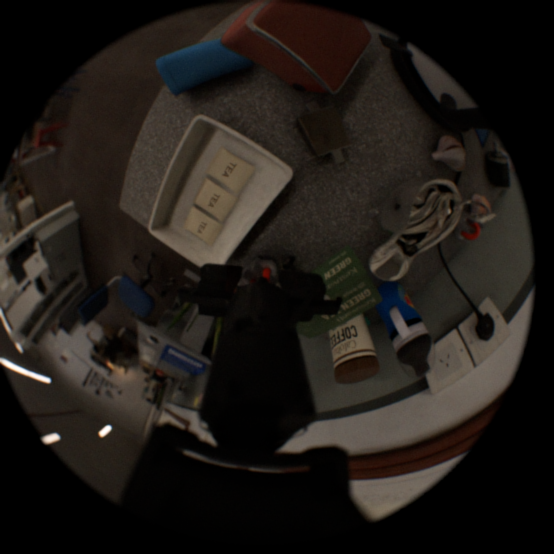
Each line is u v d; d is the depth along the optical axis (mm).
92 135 642
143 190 205
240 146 161
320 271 238
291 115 132
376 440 140
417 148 111
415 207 149
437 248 186
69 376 1889
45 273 869
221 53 56
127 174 187
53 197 1025
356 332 227
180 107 127
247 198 201
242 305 111
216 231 231
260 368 60
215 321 1856
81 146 679
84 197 1078
